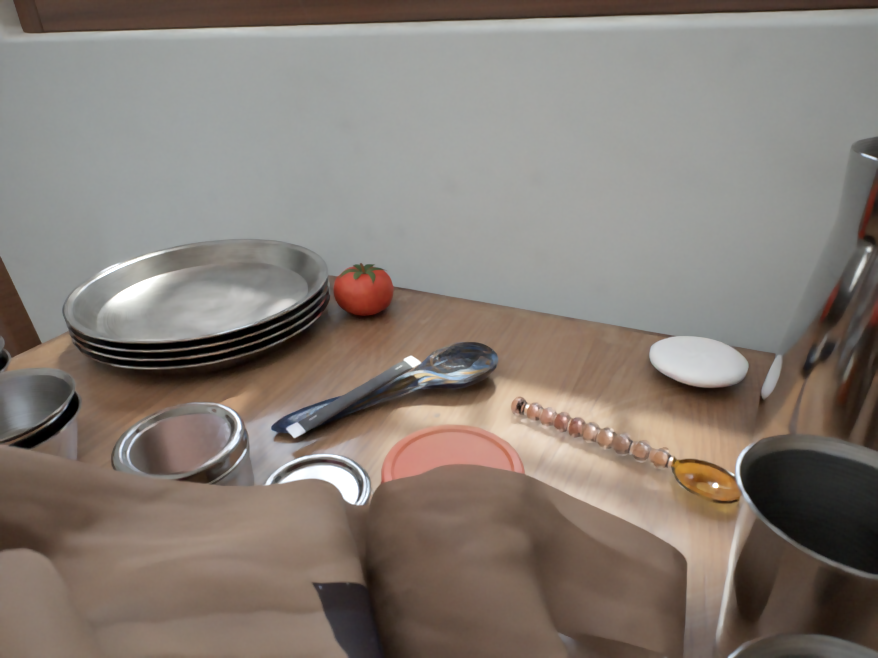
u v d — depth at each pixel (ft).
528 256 1.903
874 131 1.372
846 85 1.357
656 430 1.310
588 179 1.710
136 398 1.483
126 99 2.379
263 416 1.399
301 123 2.060
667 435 1.293
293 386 1.510
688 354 1.462
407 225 2.055
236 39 2.025
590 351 1.622
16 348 2.421
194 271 2.019
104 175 2.647
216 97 2.174
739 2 1.457
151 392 1.505
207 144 2.295
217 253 2.076
